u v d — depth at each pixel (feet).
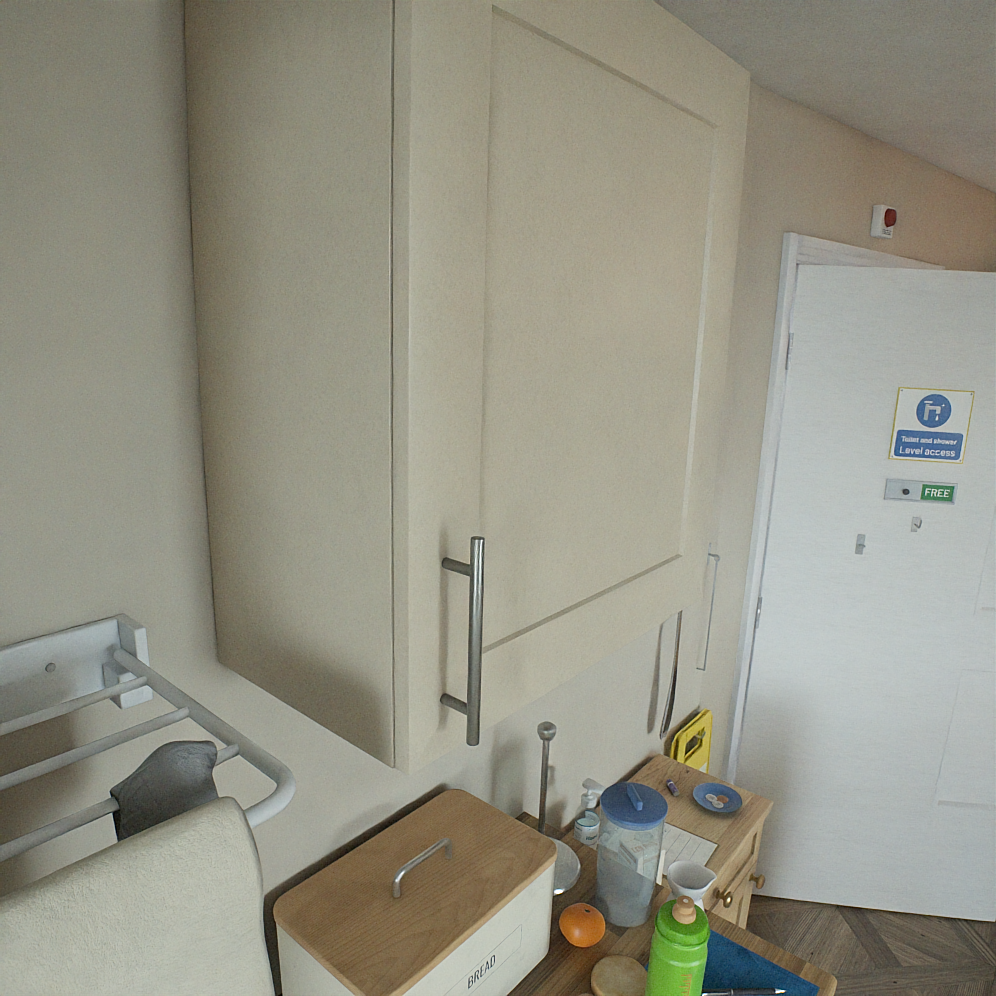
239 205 2.154
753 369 6.139
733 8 4.089
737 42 4.596
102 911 1.279
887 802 7.201
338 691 2.224
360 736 2.188
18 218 1.972
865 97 5.524
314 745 3.176
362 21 1.701
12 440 2.066
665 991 3.023
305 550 2.213
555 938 3.637
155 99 2.192
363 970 2.719
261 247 2.113
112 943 1.282
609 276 2.445
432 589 2.006
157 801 1.632
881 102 5.617
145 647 2.325
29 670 2.172
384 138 1.716
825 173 6.250
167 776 1.663
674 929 2.974
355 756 3.383
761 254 5.887
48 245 2.045
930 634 6.740
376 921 2.960
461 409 1.968
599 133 2.263
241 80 2.052
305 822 3.212
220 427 2.429
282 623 2.372
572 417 2.422
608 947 3.586
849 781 7.227
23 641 2.172
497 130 1.914
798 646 7.013
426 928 2.933
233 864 1.479
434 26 1.660
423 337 1.815
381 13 1.657
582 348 2.397
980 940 7.075
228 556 2.536
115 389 2.269
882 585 6.725
